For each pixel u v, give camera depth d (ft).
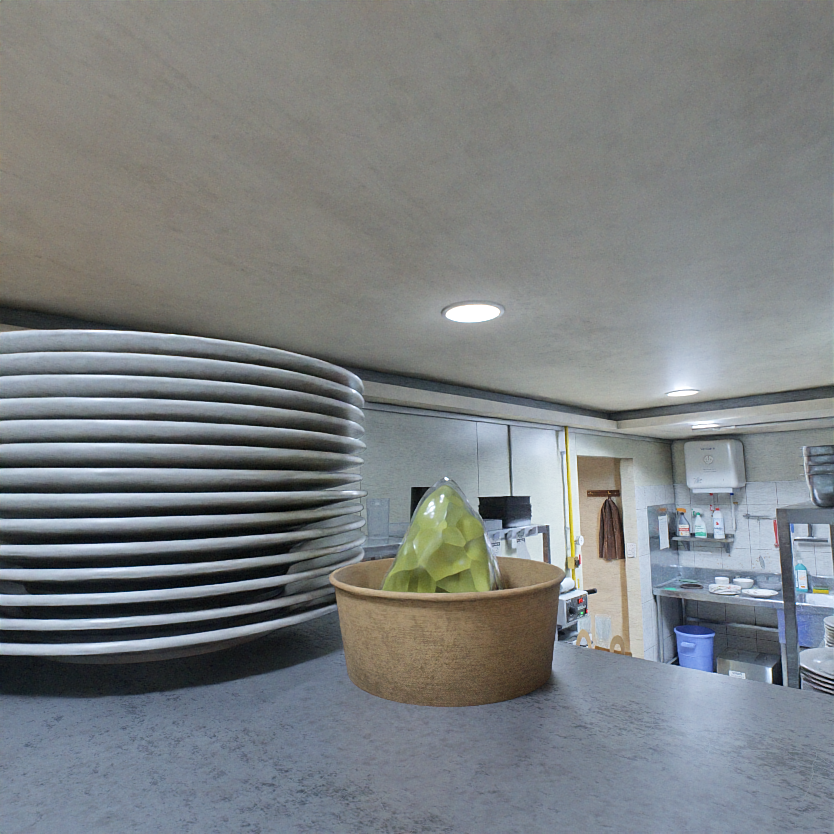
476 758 0.694
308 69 2.197
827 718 0.752
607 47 2.097
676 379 9.293
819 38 2.010
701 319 5.811
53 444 0.915
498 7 1.910
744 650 14.279
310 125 2.559
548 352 7.214
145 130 2.538
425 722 0.808
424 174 3.005
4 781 0.623
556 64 2.192
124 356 0.959
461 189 3.168
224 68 2.171
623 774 0.639
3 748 0.707
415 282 4.635
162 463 1.023
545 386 9.754
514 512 8.521
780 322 5.938
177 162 2.812
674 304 5.304
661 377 9.090
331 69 2.202
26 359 0.935
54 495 0.905
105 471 0.930
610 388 10.085
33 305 4.896
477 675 0.867
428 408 8.911
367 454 8.020
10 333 0.942
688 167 2.943
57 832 0.529
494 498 8.552
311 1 1.867
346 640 0.989
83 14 1.859
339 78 2.255
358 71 2.218
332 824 0.556
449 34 2.033
